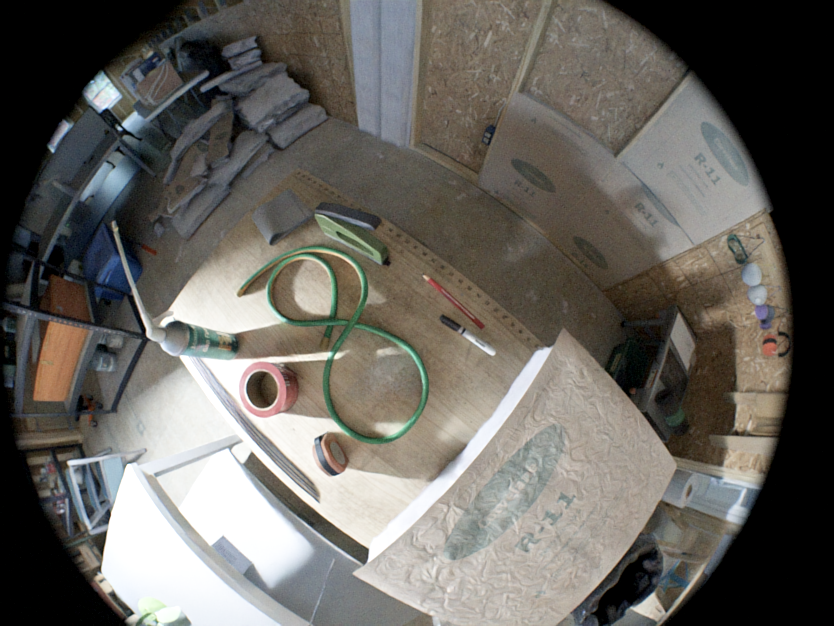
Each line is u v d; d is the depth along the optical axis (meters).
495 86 0.801
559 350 0.381
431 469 0.435
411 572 0.315
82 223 1.278
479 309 0.489
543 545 0.315
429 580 0.309
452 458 0.438
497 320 0.485
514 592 0.294
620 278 1.130
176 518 0.432
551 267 1.358
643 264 0.922
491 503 0.341
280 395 0.403
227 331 0.485
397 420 0.453
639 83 0.328
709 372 0.640
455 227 1.402
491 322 0.484
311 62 1.100
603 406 0.361
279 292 0.499
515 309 1.311
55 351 0.575
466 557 0.320
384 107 1.248
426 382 0.451
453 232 1.396
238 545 0.857
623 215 0.838
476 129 1.127
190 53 0.919
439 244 1.381
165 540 0.375
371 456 0.440
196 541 0.422
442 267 0.505
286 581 0.823
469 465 0.351
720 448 0.396
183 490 1.110
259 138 1.371
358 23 0.698
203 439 1.182
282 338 0.481
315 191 0.546
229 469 0.940
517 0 0.316
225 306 0.495
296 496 1.136
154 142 1.745
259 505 0.910
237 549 0.845
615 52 0.289
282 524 0.895
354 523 0.413
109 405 1.123
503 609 0.285
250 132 1.399
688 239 0.594
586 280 1.345
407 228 1.401
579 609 0.318
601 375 0.373
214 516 0.885
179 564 0.360
